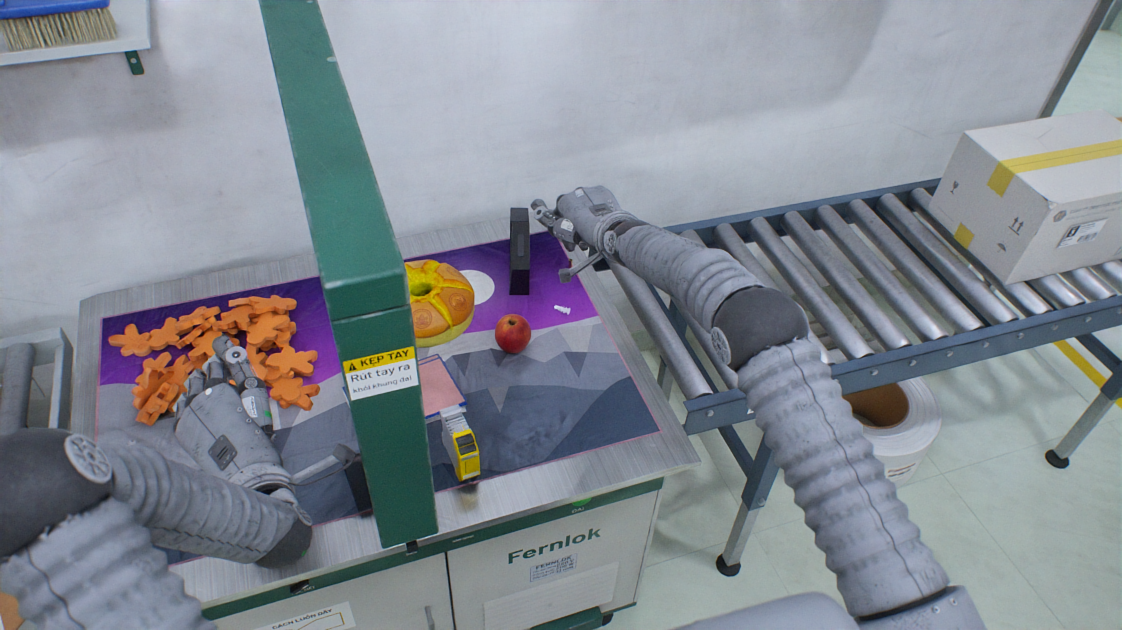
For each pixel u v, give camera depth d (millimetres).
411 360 982
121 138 1590
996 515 2240
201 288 1639
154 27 1472
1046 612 2051
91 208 1669
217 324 1522
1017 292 1781
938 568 821
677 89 1954
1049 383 2582
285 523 988
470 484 1342
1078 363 2645
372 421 1037
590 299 1655
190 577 1215
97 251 1740
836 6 1942
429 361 1507
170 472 799
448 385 1469
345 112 1093
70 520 628
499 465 1370
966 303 1829
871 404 2414
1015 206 1709
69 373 1556
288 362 1451
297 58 1188
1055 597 2080
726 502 2238
